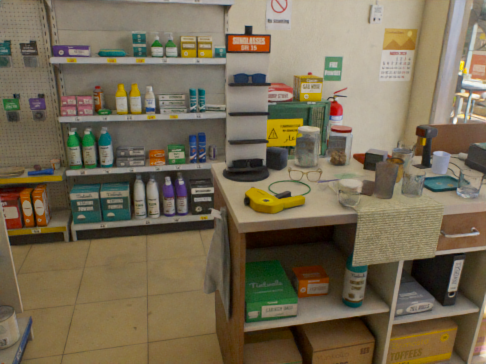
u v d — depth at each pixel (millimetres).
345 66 3457
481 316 1828
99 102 2961
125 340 2152
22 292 2509
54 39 2849
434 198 1606
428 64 3428
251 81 1674
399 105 3697
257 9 3142
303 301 1723
